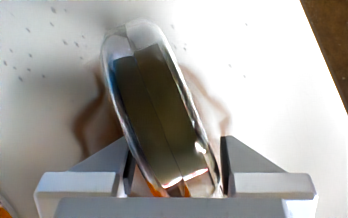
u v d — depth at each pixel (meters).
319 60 0.209
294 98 0.213
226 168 0.143
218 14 0.192
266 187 0.124
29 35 0.183
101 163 0.141
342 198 0.240
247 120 0.213
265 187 0.124
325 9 0.970
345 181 0.236
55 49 0.187
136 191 0.218
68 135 0.202
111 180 0.128
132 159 0.150
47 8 0.180
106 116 0.201
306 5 0.960
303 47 0.204
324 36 0.993
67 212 0.109
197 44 0.196
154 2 0.186
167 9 0.188
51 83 0.192
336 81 1.039
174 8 0.188
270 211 0.108
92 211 0.109
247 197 0.122
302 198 0.121
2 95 0.190
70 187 0.126
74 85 0.194
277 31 0.199
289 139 0.221
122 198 0.113
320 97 0.215
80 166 0.140
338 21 0.985
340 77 1.037
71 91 0.194
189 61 0.198
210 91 0.205
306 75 0.210
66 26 0.184
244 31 0.197
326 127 0.222
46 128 0.199
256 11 0.194
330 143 0.226
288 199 0.121
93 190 0.124
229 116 0.211
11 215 0.205
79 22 0.184
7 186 0.206
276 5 0.195
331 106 0.218
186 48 0.195
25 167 0.204
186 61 0.198
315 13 0.970
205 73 0.201
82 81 0.193
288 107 0.214
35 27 0.182
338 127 0.223
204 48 0.197
